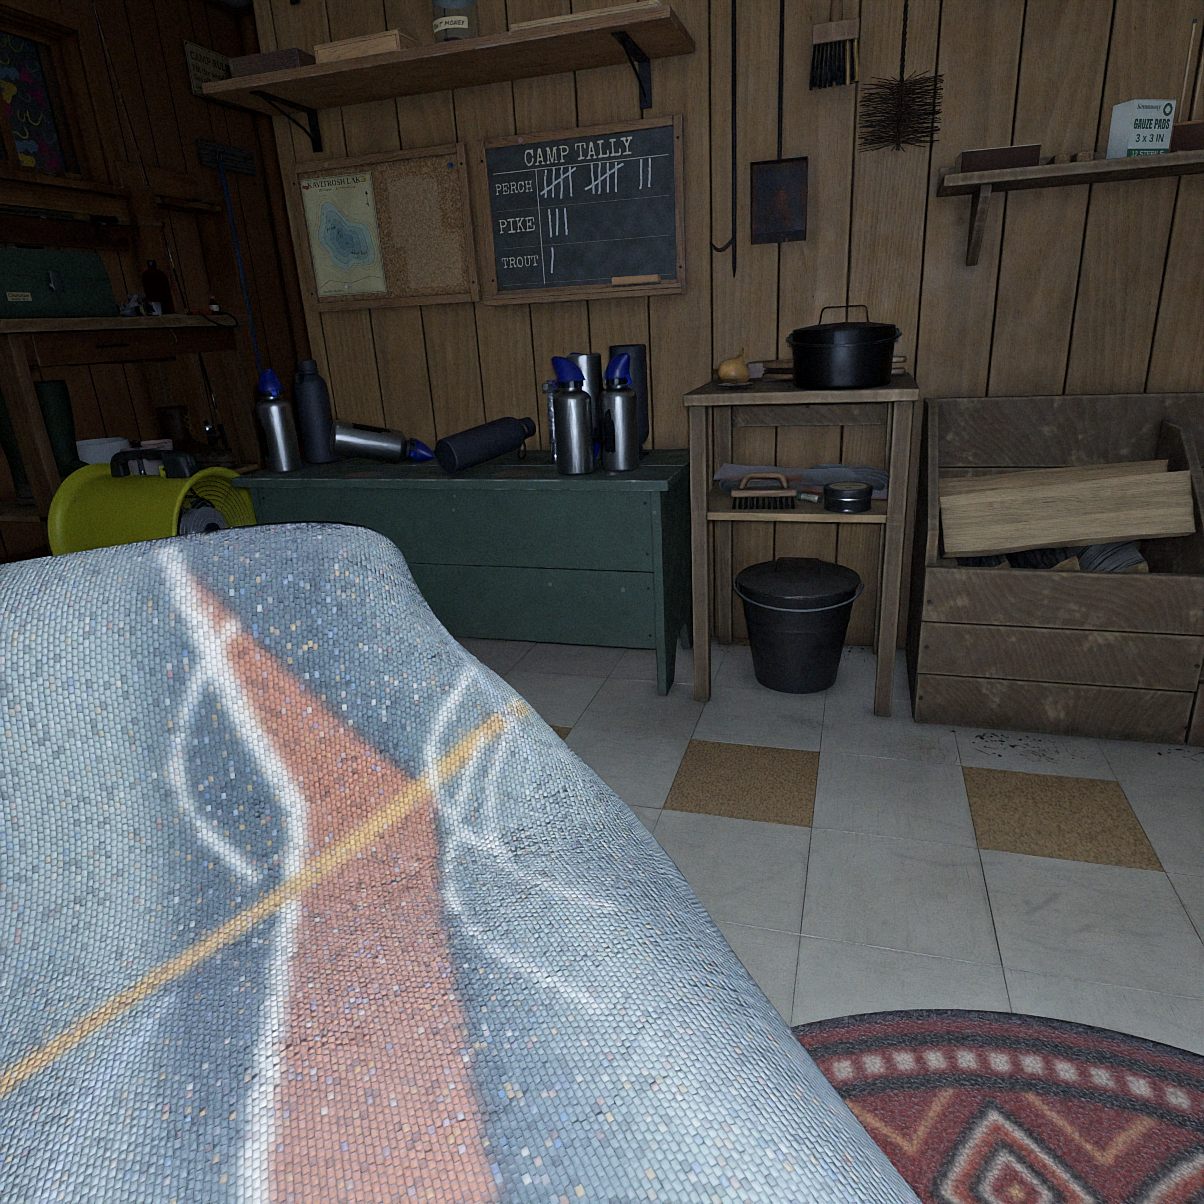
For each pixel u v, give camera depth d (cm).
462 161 172.3
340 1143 22.5
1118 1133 74.3
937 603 140.9
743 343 169.6
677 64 156.2
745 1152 20.6
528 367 184.9
